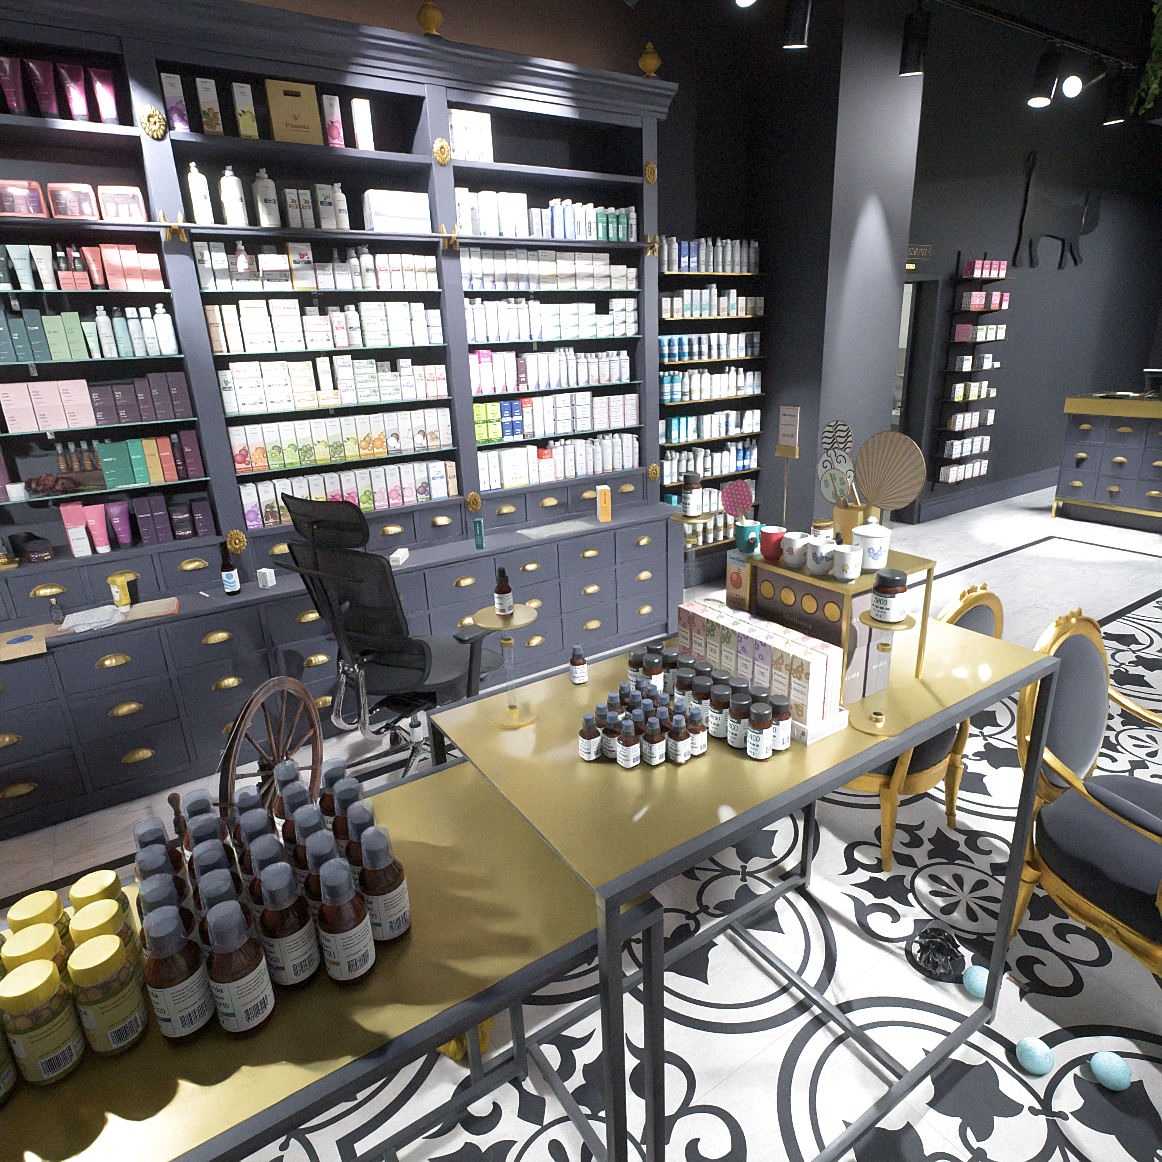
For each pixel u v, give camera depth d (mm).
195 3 2605
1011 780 2954
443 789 1408
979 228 6190
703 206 4579
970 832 2664
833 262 4355
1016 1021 1942
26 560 2875
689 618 1533
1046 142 6418
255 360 3350
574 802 1176
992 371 6834
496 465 3866
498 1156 1670
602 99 3625
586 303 4225
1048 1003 1990
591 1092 1803
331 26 2845
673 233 4505
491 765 1287
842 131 4140
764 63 4420
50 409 2777
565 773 1255
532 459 3975
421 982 987
